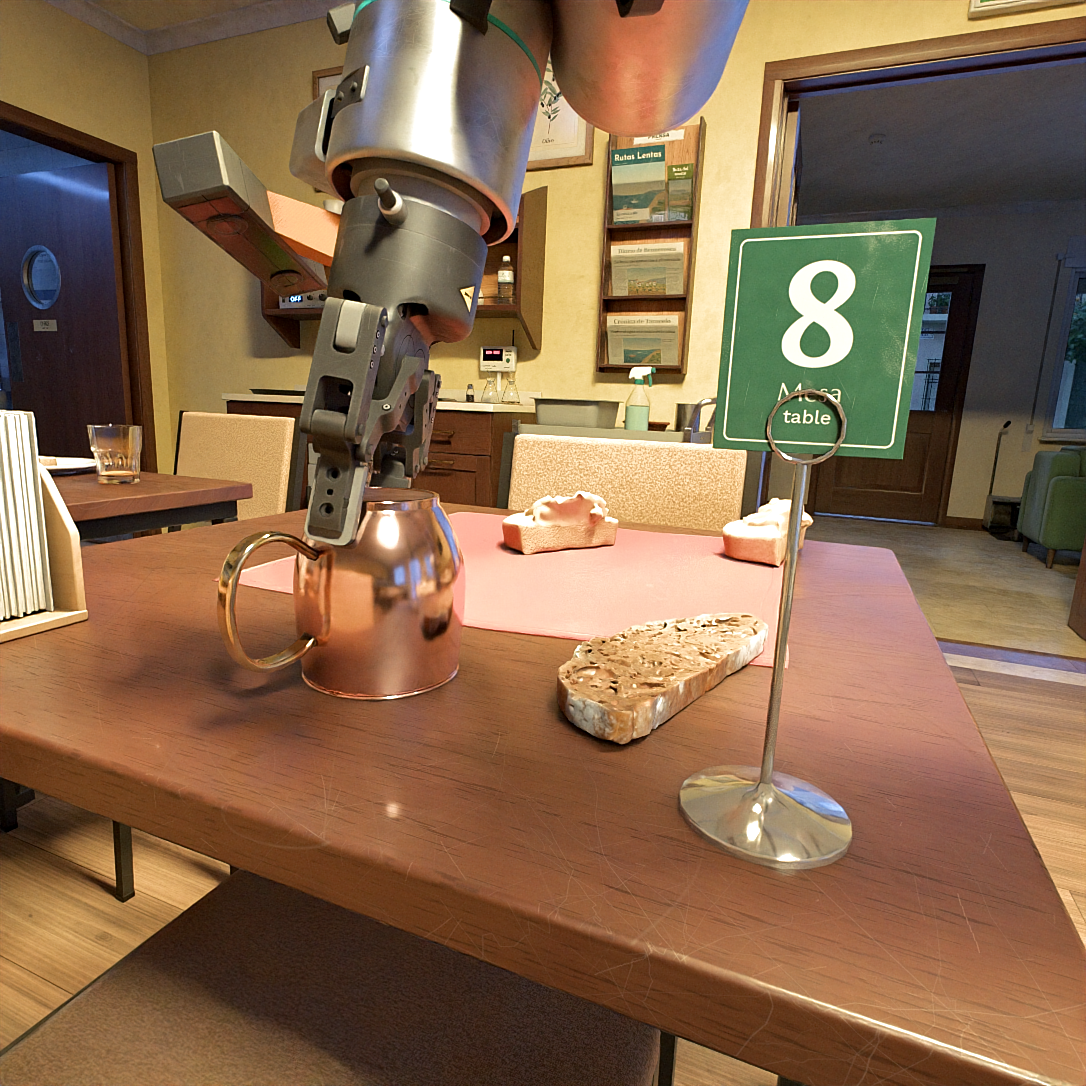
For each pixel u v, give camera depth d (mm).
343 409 314
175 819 250
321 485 302
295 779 256
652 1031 489
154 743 278
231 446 1513
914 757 293
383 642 319
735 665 378
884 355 208
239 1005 490
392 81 303
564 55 350
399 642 321
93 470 1212
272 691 332
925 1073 159
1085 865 1420
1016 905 205
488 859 216
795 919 195
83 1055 449
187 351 3800
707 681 354
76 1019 474
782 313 217
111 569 546
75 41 3247
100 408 3810
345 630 316
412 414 372
